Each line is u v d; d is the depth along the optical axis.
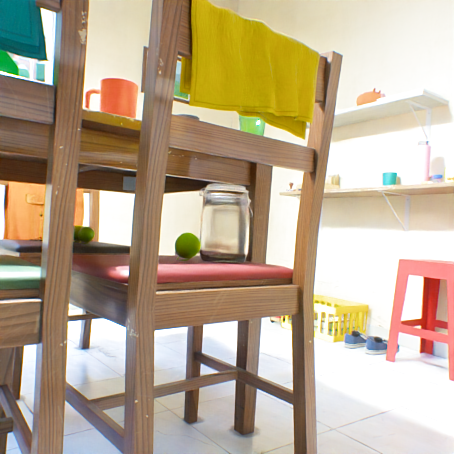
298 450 0.914
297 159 0.871
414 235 2.214
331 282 2.613
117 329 2.269
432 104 2.112
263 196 1.166
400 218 2.277
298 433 0.915
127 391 0.687
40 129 0.847
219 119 3.367
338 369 1.786
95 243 1.588
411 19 2.278
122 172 1.608
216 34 0.717
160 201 0.685
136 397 0.669
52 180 0.584
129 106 0.958
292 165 0.863
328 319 2.235
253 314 0.840
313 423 0.914
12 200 1.673
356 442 1.168
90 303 0.829
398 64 2.322
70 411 1.266
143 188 0.672
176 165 1.026
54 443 0.594
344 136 2.576
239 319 0.818
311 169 0.899
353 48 2.552
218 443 1.118
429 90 2.184
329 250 2.633
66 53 0.573
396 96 2.117
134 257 0.687
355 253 2.486
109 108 0.946
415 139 2.229
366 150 2.454
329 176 2.580
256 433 1.183
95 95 2.790
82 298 0.860
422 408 1.434
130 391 0.680
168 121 0.674
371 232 2.409
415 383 1.676
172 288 0.756
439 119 2.138
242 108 0.751
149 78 0.668
